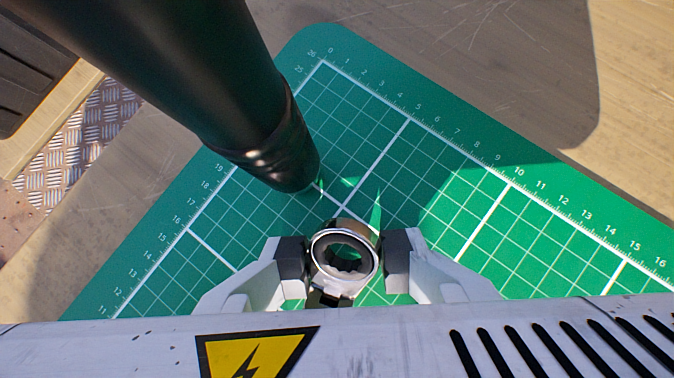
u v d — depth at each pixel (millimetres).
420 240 96
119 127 780
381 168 124
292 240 105
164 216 129
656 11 128
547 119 124
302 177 96
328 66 134
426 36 136
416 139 124
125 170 138
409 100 128
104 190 137
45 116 807
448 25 136
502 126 122
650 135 119
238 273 89
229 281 85
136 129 141
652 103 121
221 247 124
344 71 133
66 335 61
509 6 134
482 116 124
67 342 59
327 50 135
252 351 53
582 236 112
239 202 127
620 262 109
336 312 61
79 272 132
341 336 54
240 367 50
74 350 57
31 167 784
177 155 137
